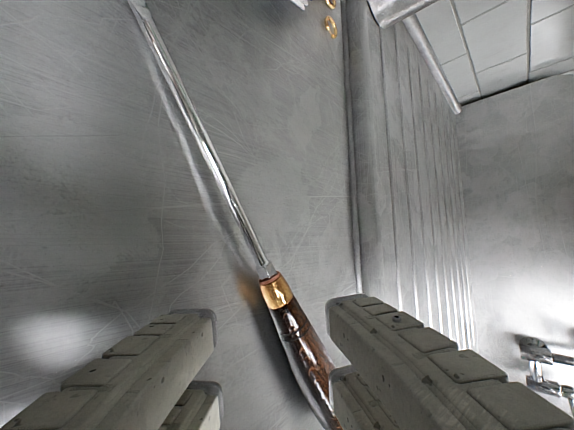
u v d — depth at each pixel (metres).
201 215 0.133
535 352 0.589
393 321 0.077
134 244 0.109
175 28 0.131
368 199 0.252
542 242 0.633
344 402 0.087
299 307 0.152
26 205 0.086
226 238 0.142
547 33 0.529
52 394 0.054
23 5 0.090
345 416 0.087
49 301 0.088
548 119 0.636
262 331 0.155
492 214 0.703
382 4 0.323
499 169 0.698
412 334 0.069
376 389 0.066
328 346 0.203
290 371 0.170
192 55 0.137
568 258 0.601
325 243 0.212
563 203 0.611
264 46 0.179
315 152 0.214
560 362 0.566
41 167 0.090
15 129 0.086
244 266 0.150
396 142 0.364
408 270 0.353
